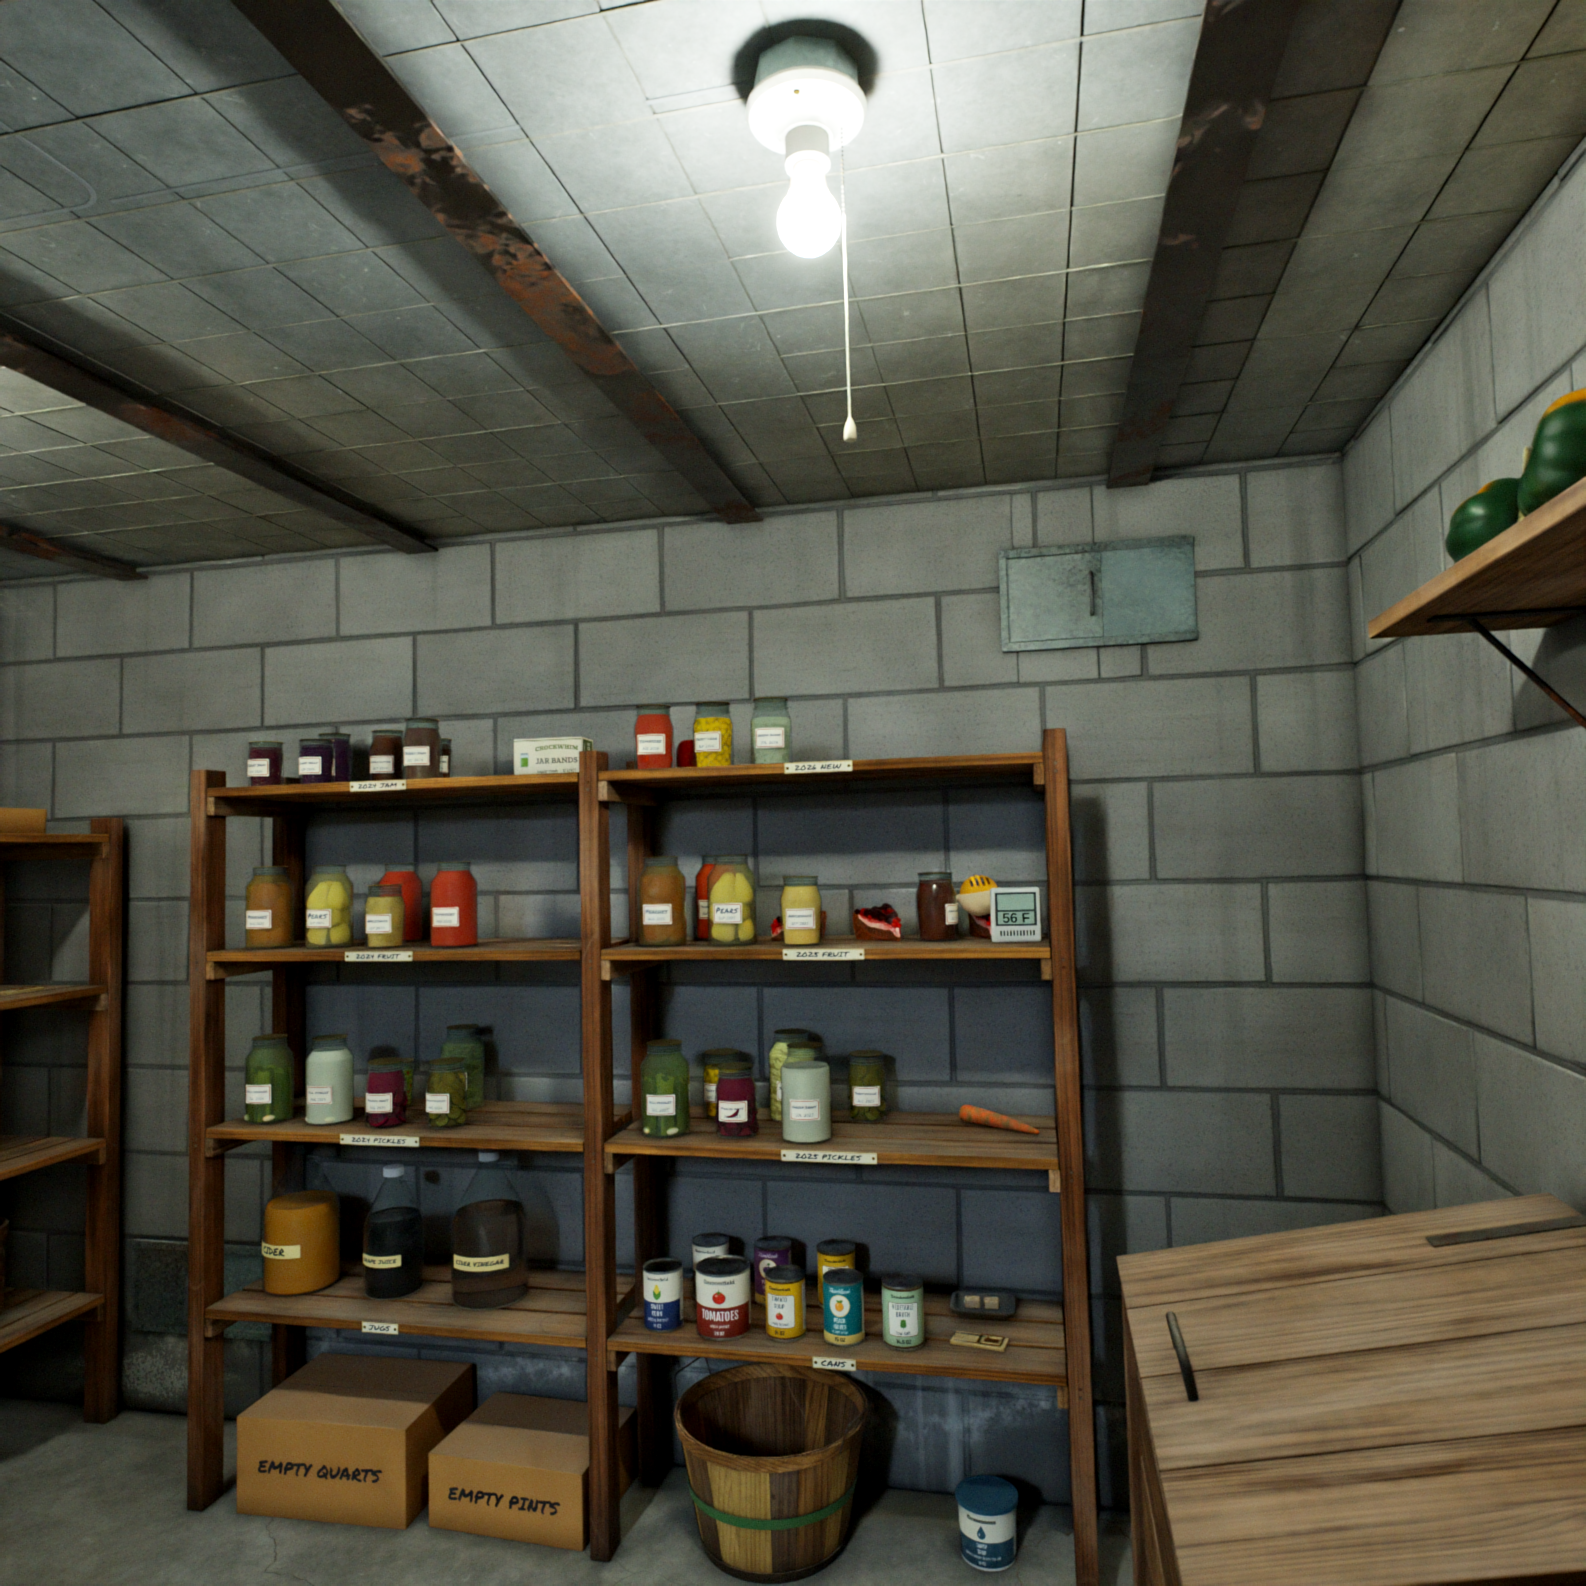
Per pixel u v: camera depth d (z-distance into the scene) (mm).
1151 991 2144
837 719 2310
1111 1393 2124
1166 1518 1062
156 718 2683
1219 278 1457
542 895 2438
